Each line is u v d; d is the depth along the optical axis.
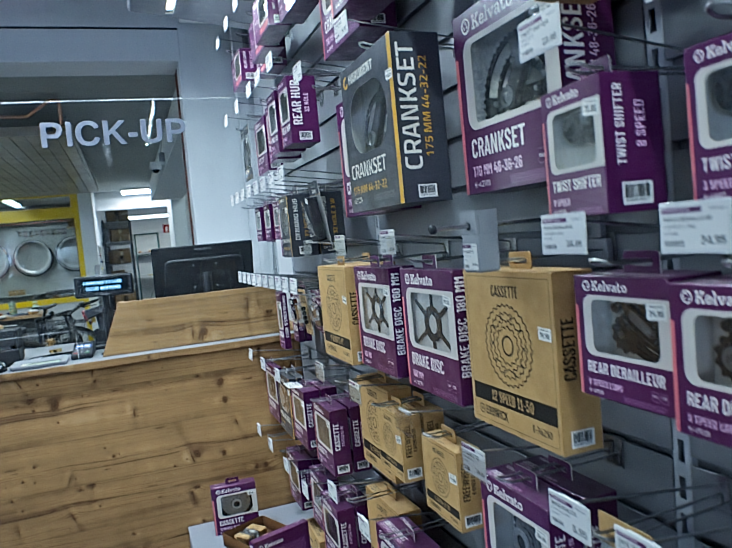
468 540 1.432
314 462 2.285
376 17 1.390
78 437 2.419
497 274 0.872
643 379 0.640
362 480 2.115
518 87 0.906
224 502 2.492
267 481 2.676
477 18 0.967
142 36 3.190
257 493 2.663
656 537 0.883
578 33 0.811
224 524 2.464
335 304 1.543
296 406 2.165
